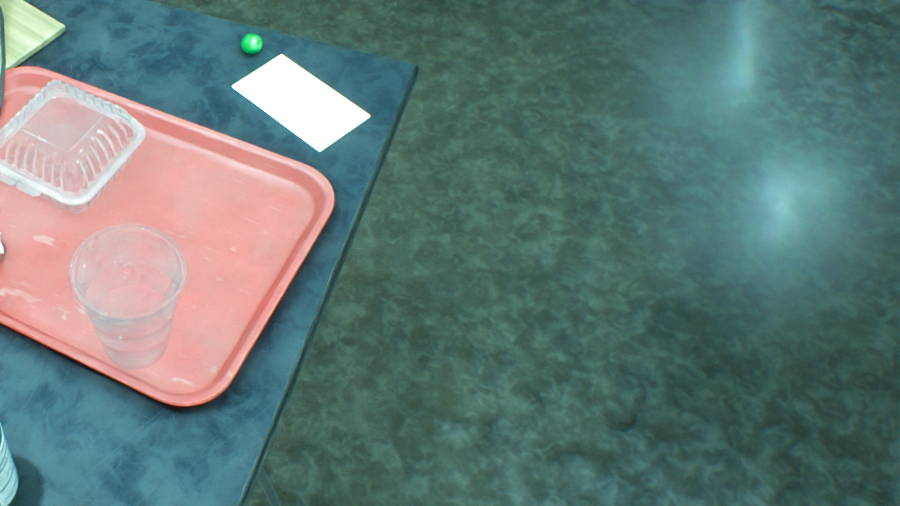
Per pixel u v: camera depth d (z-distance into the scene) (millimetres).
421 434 1658
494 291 1820
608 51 2179
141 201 1069
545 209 1926
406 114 2114
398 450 1644
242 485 863
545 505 1564
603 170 1974
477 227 1913
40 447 902
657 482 1571
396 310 1813
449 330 1777
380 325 1796
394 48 2243
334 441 1663
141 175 1092
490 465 1614
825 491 1535
